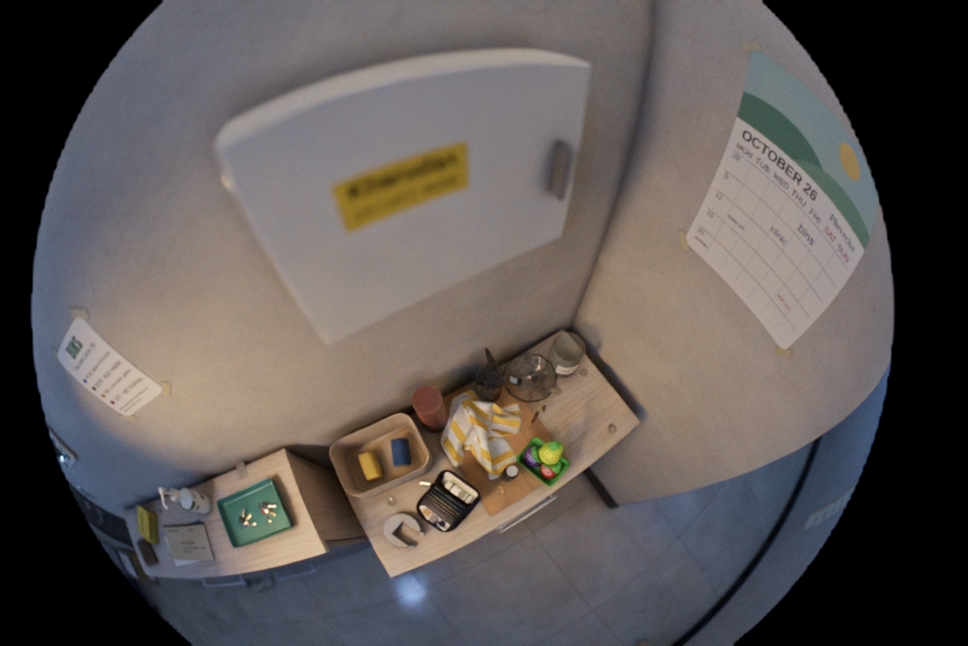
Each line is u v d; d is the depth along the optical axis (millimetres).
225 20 111
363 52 212
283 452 605
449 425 769
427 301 533
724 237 409
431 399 667
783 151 225
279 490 549
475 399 818
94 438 234
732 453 512
